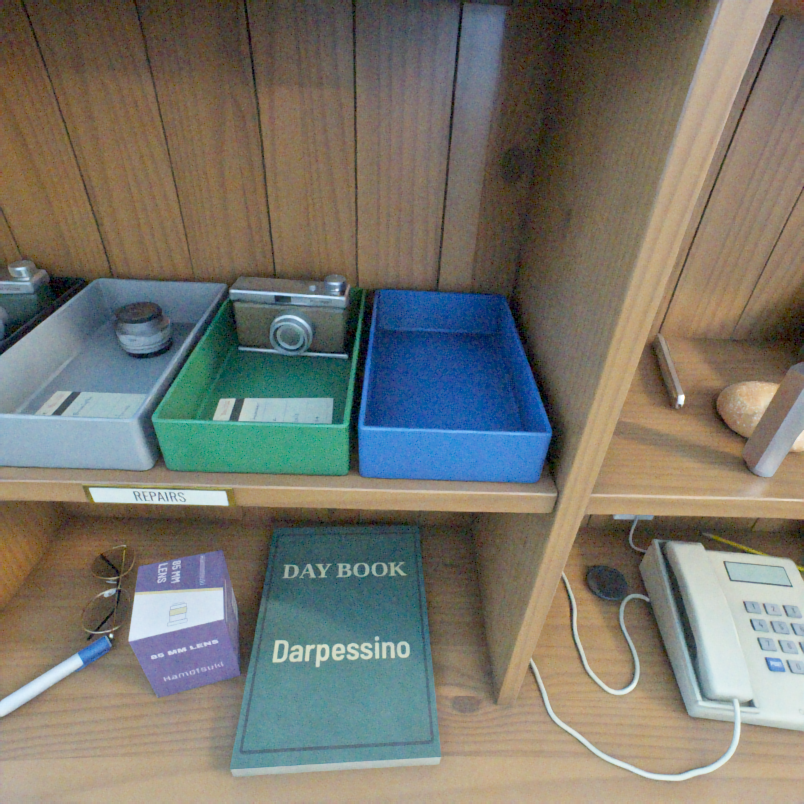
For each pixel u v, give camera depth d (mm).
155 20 424
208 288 548
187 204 510
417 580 688
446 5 421
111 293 551
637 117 282
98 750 535
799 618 646
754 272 560
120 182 497
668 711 592
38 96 455
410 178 499
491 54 440
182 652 540
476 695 595
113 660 607
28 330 459
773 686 591
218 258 543
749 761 558
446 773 532
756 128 478
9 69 444
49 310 486
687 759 555
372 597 664
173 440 371
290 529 745
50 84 451
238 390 472
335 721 544
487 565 659
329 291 490
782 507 404
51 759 528
